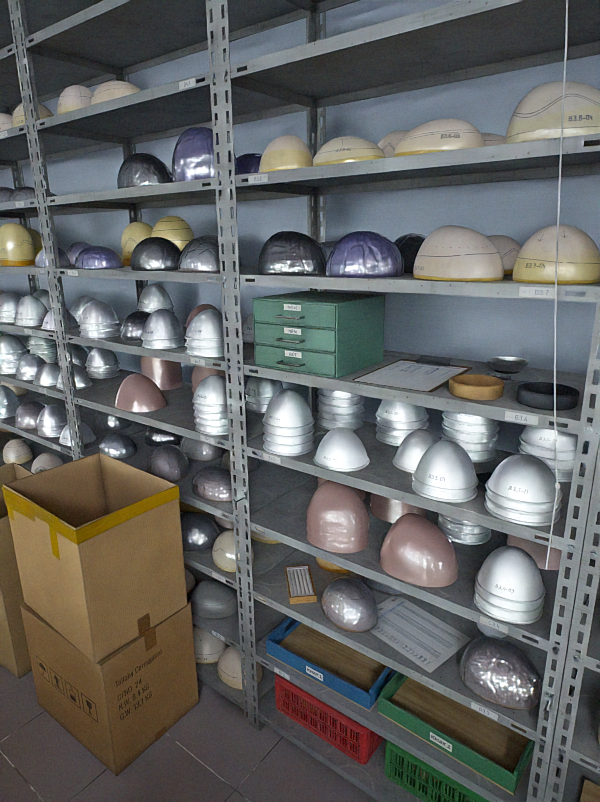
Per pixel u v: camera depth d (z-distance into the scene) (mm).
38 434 2709
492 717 1417
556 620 1245
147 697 1969
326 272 1541
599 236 1491
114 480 2201
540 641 1284
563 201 1524
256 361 1654
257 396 2084
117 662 1833
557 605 1235
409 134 1225
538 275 1131
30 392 3483
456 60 1429
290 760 1967
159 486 1992
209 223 2379
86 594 1707
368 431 1876
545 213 1559
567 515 1174
